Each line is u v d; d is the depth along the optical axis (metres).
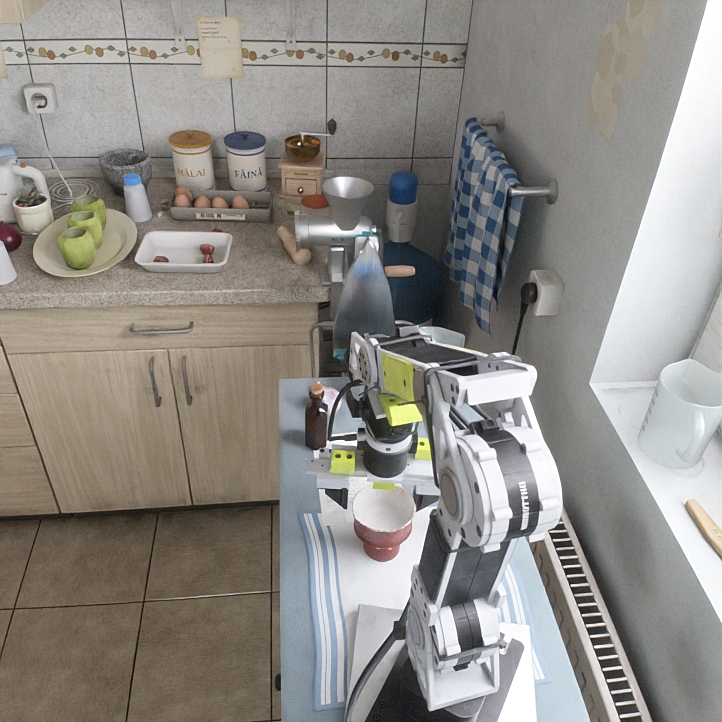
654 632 0.952
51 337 1.554
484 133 1.447
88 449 1.775
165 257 1.530
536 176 1.342
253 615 1.802
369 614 0.851
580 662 0.993
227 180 1.924
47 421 1.703
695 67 0.829
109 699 1.612
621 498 1.039
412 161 1.983
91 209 1.583
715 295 1.046
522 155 1.417
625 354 1.105
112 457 1.802
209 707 1.610
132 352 1.603
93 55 1.720
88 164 1.889
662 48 0.885
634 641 1.010
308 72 1.801
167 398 1.699
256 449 1.842
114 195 1.817
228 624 1.779
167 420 1.744
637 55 0.949
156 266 1.500
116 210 1.693
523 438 0.524
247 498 1.958
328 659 0.819
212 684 1.654
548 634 0.857
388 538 0.877
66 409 1.686
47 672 1.654
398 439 0.802
